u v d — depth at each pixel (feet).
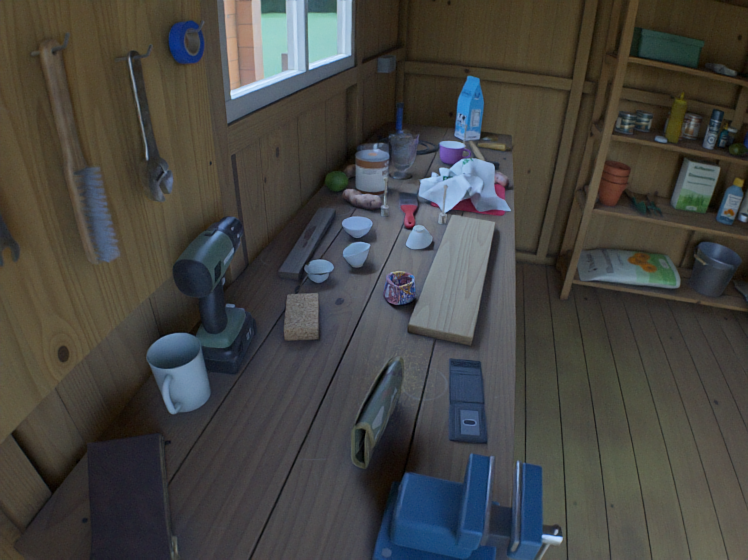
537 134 8.039
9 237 1.282
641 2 6.421
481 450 2.099
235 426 2.166
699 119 6.691
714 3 6.076
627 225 8.471
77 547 1.562
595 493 4.913
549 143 8.067
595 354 6.969
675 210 7.393
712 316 7.878
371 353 2.650
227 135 2.833
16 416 1.499
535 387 6.363
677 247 8.419
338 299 3.084
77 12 1.462
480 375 2.505
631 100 7.293
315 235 3.711
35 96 1.387
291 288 3.174
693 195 7.264
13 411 1.484
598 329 7.503
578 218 8.664
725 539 4.271
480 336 2.805
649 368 6.697
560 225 8.833
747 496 4.703
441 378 2.496
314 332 2.693
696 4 6.172
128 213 2.010
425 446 2.115
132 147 1.953
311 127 4.542
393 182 4.905
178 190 2.359
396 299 3.002
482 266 3.363
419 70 7.824
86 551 1.555
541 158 8.249
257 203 3.701
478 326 2.887
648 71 6.964
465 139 6.380
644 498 4.816
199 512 1.769
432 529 1.530
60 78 1.357
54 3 1.350
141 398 2.271
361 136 6.421
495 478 1.970
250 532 1.715
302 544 1.688
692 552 4.191
